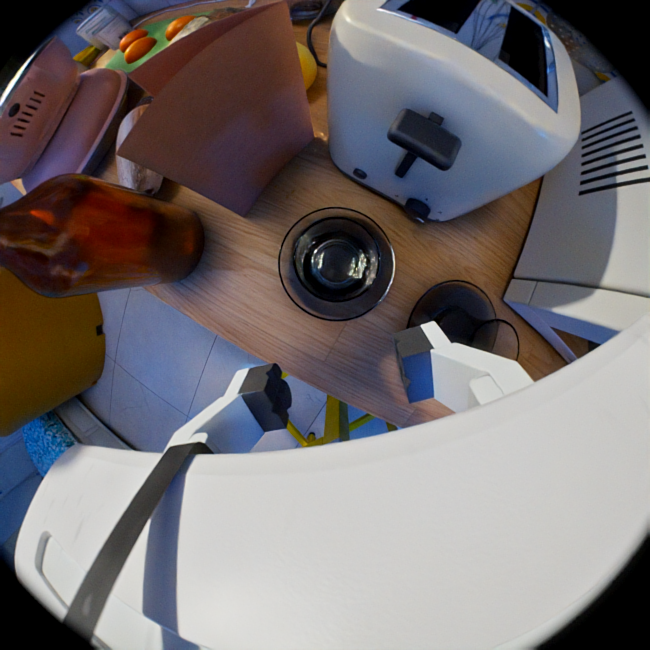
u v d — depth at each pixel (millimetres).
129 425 1370
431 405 283
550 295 163
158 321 1201
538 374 266
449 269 254
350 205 250
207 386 1245
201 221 263
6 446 1074
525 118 59
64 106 114
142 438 1378
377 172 190
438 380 67
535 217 212
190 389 1258
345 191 247
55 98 84
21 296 630
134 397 1314
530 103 54
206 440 58
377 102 102
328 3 136
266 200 254
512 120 64
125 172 192
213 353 1207
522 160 82
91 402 1383
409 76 73
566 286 144
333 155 211
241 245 265
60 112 115
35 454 976
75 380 1027
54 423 992
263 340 283
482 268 250
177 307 284
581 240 131
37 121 82
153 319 1202
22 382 589
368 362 279
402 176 171
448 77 63
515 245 240
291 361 285
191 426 65
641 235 56
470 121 80
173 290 280
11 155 78
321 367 284
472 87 61
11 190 549
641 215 53
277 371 89
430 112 90
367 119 122
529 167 84
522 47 63
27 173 142
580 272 129
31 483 1363
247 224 260
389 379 281
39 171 154
